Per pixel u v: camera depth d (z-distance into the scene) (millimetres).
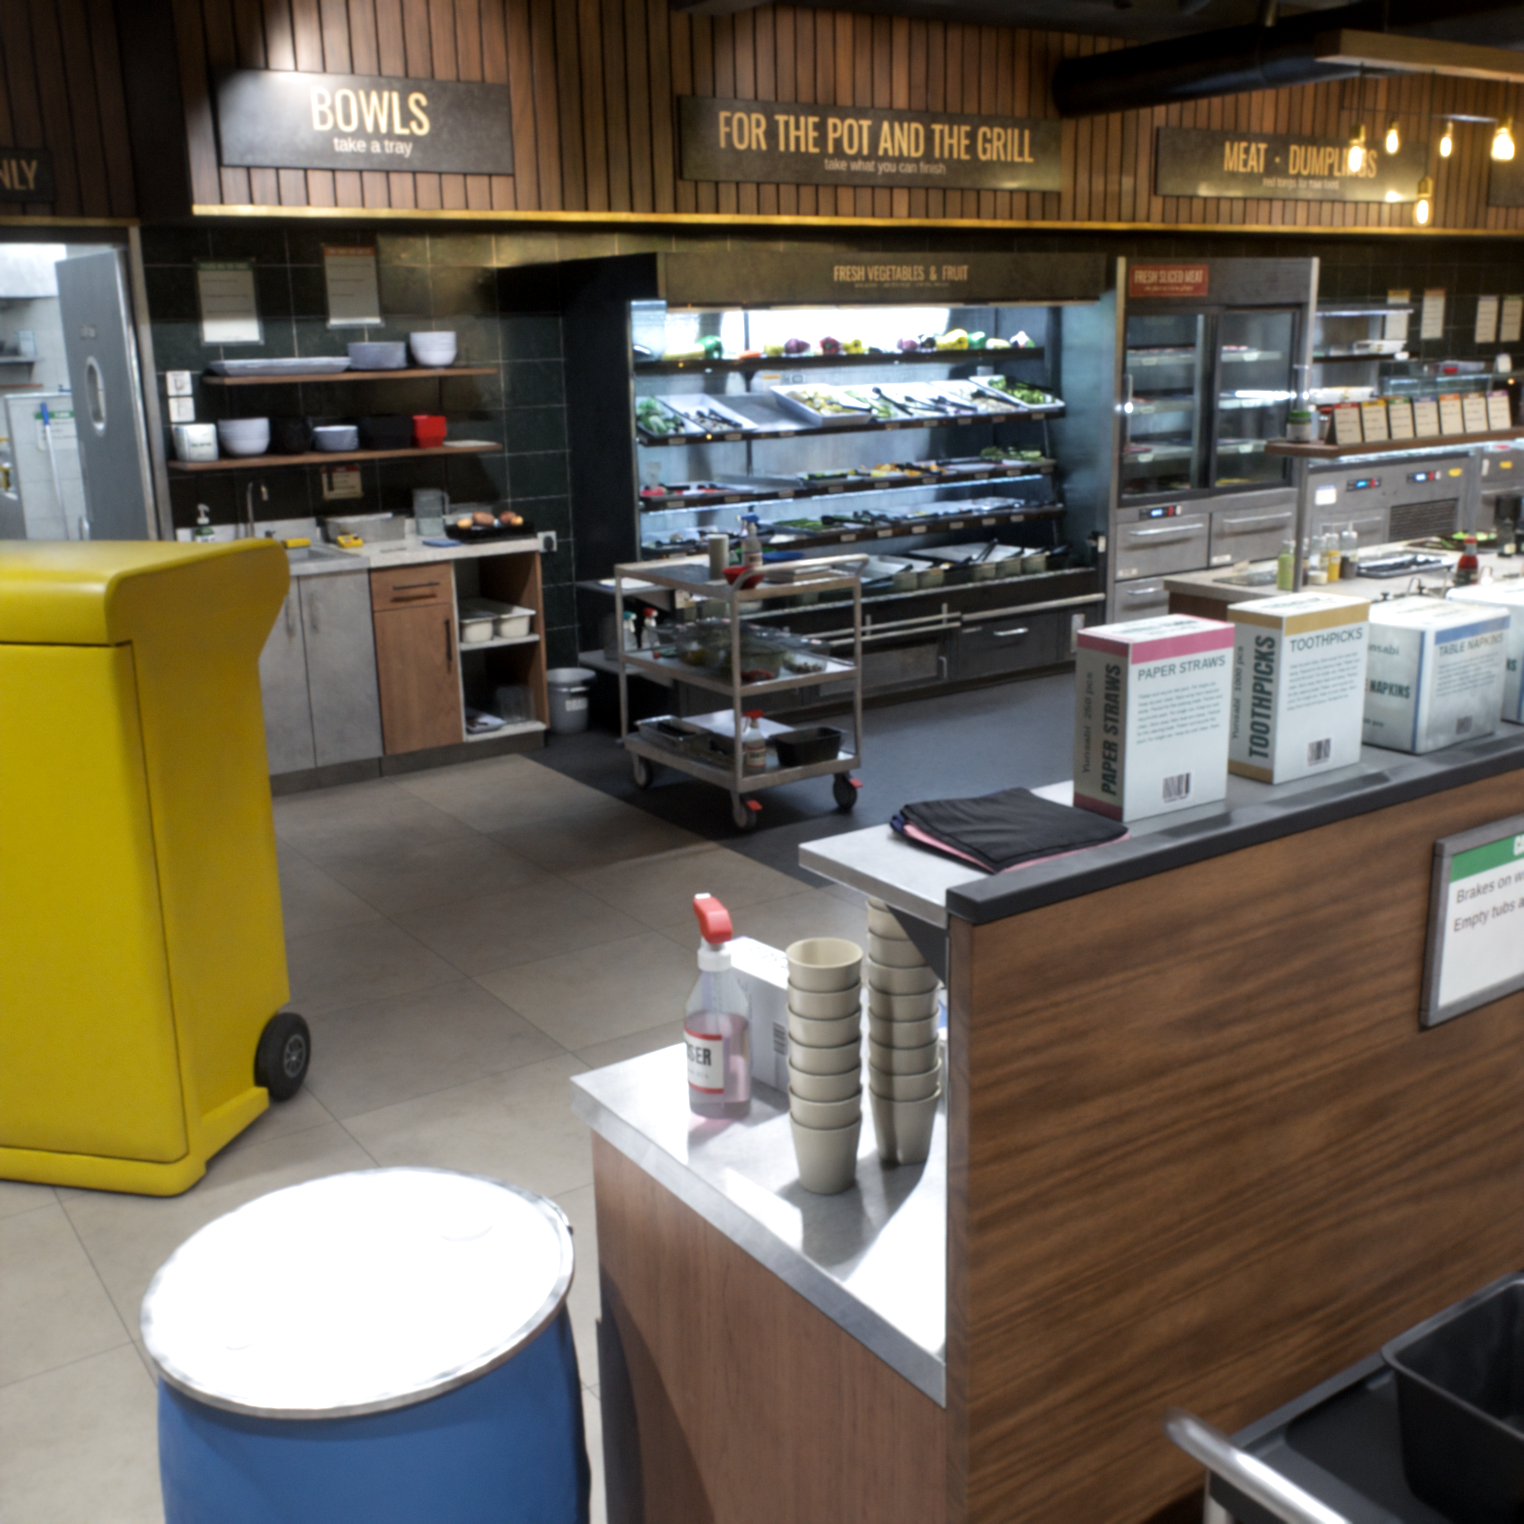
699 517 7680
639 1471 1930
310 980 4551
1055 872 1289
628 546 7049
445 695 6620
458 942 4807
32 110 5875
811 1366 1557
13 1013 3384
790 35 6761
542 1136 3645
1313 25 6434
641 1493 1936
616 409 6940
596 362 7016
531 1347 1708
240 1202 3398
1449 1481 1233
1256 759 1577
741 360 7227
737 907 5041
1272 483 8881
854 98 7008
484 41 6044
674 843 5674
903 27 7066
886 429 7545
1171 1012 1395
